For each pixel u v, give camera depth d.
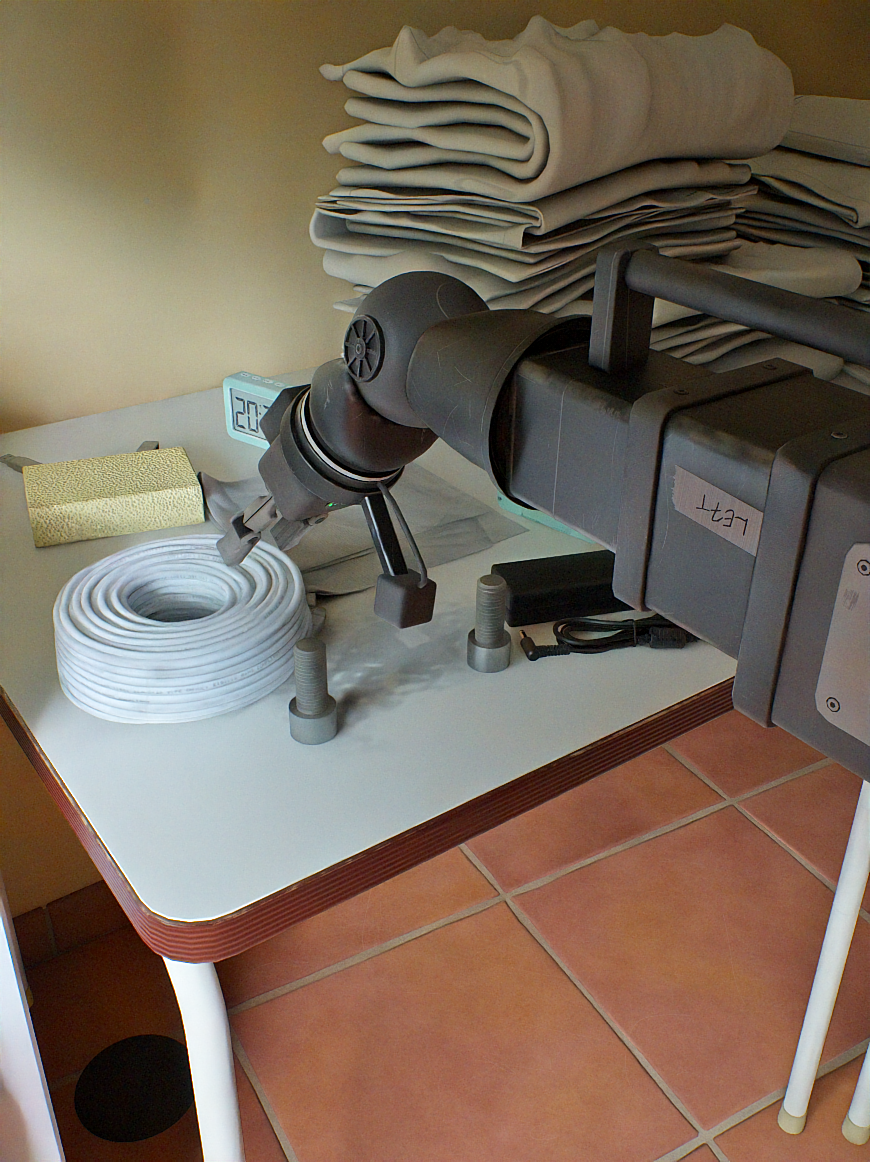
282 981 1.477
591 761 0.723
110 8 1.070
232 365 1.301
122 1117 1.305
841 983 1.482
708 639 0.389
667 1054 1.386
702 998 1.459
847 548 0.321
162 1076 1.352
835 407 0.382
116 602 0.750
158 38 1.106
